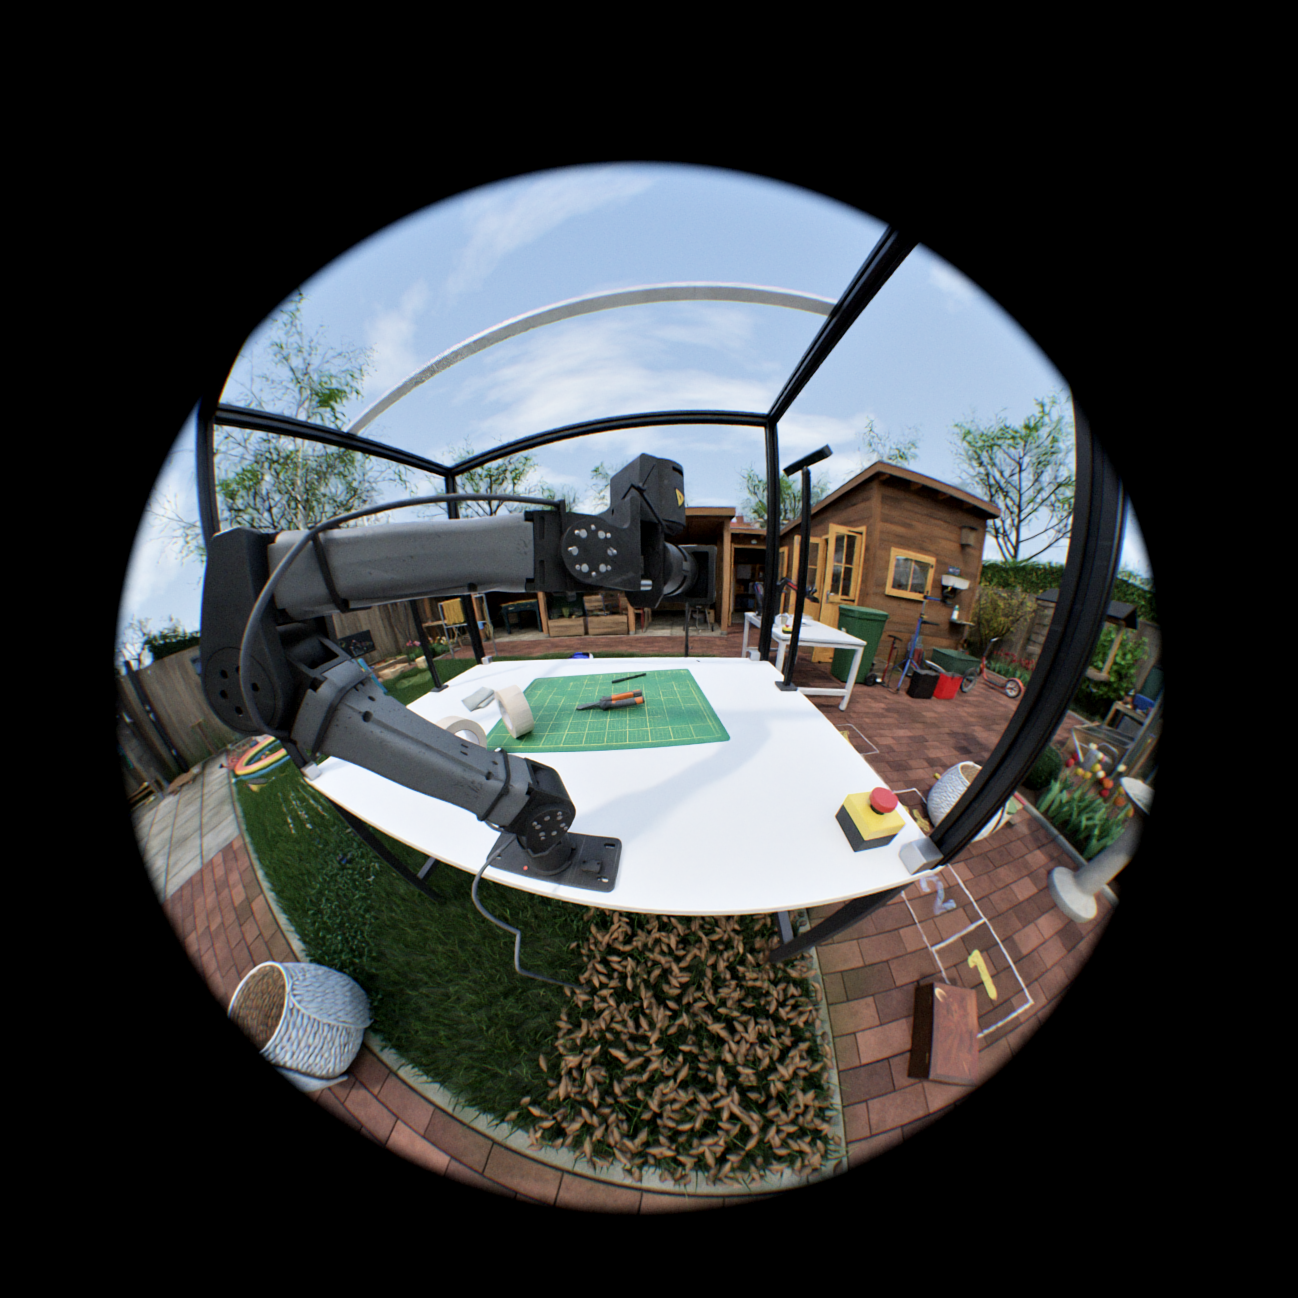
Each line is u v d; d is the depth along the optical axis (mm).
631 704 639
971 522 1578
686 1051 326
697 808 355
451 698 774
